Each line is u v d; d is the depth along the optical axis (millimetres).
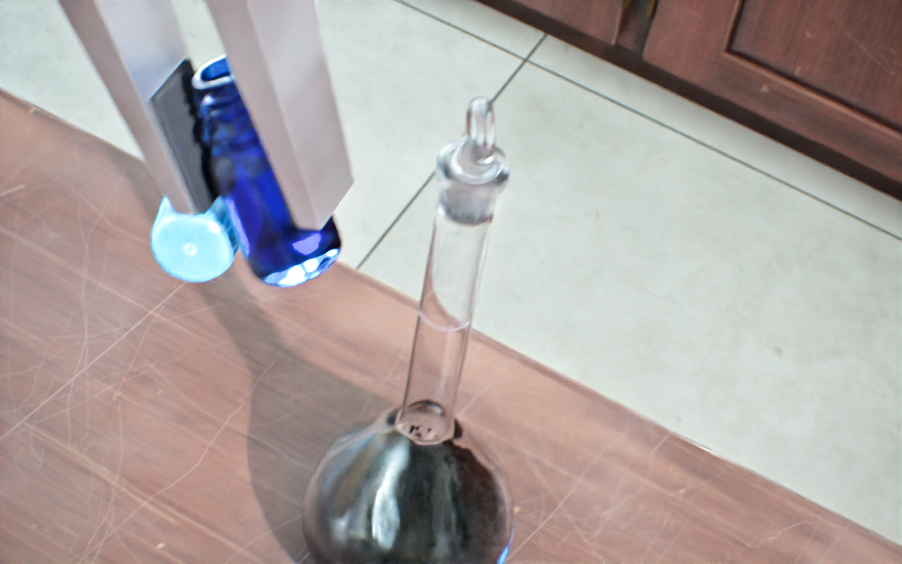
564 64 2178
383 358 762
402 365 761
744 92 2027
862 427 1903
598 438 751
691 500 737
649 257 2011
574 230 2022
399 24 2187
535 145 2092
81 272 771
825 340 1969
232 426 733
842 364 1951
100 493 707
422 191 2030
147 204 798
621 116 2137
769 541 729
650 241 2025
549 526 722
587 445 748
